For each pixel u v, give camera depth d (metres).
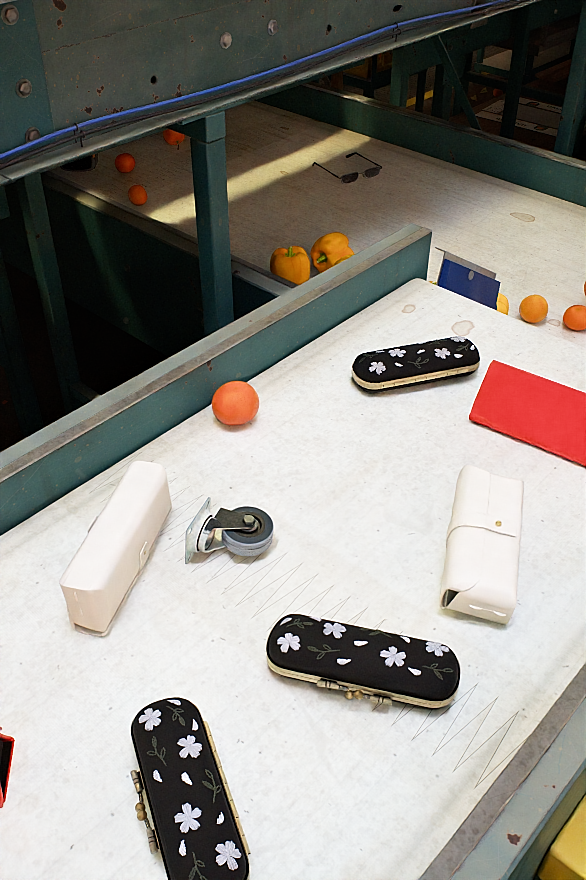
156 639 0.737
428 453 0.928
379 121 2.366
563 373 1.045
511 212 2.034
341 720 0.677
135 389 0.917
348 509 0.861
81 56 1.058
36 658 0.721
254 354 1.021
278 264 1.696
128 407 0.895
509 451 0.931
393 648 0.684
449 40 2.650
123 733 0.667
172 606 0.765
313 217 2.006
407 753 0.655
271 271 1.726
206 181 1.284
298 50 1.343
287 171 2.217
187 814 0.577
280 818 0.615
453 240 1.919
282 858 0.592
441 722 0.676
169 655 0.724
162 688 0.699
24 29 0.979
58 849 0.595
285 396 1.006
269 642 0.699
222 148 1.270
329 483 0.891
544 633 0.743
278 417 0.976
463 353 1.013
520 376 0.942
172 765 0.605
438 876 0.522
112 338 2.754
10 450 0.839
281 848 0.598
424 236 1.201
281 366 1.054
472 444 0.940
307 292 1.076
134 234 1.779
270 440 0.944
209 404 0.999
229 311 1.456
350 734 0.667
